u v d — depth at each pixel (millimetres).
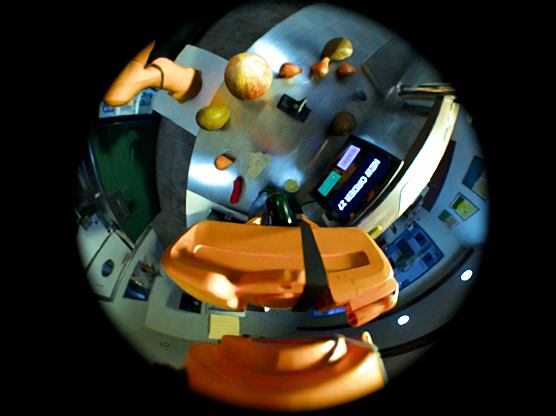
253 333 2158
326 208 294
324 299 56
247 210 440
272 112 230
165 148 736
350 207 239
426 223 1448
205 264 50
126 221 426
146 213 829
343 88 178
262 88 137
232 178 340
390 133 240
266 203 129
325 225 414
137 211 626
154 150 672
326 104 220
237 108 206
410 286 1171
